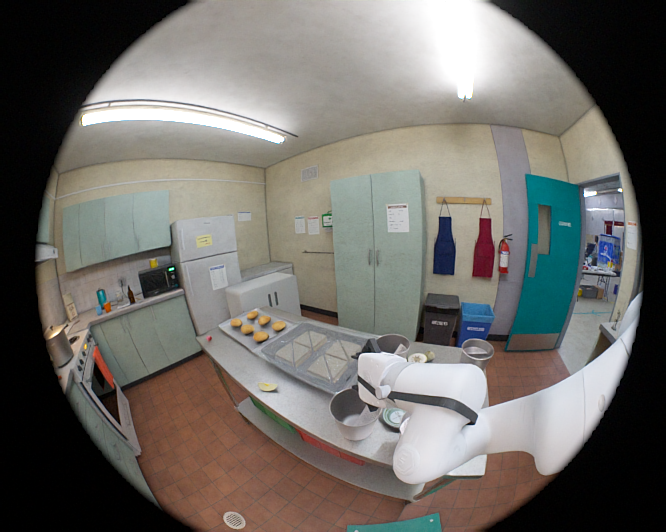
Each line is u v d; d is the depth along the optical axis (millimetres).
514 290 1564
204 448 662
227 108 1116
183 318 1631
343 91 1179
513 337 1432
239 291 1729
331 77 975
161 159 1480
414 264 1767
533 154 1074
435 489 243
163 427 655
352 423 419
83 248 579
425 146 1782
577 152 499
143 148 1036
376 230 1896
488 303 1770
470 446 100
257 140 1960
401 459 113
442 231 1891
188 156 1773
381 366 266
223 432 880
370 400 272
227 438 835
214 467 531
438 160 1754
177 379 1303
